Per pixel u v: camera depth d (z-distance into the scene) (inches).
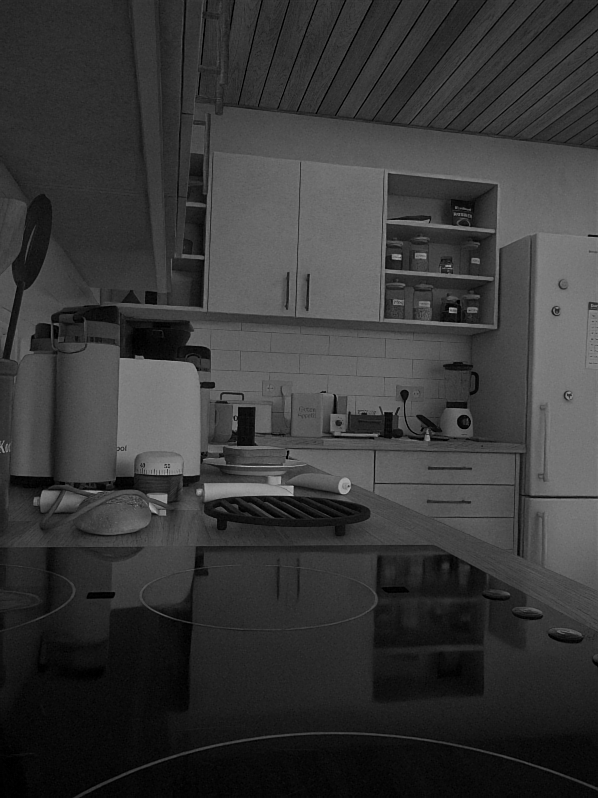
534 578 20.62
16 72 34.20
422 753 9.35
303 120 136.59
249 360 133.98
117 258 77.65
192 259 120.16
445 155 142.30
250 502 31.88
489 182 130.01
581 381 119.35
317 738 9.67
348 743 9.56
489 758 9.27
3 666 11.90
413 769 8.92
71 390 34.66
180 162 46.25
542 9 98.83
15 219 23.76
